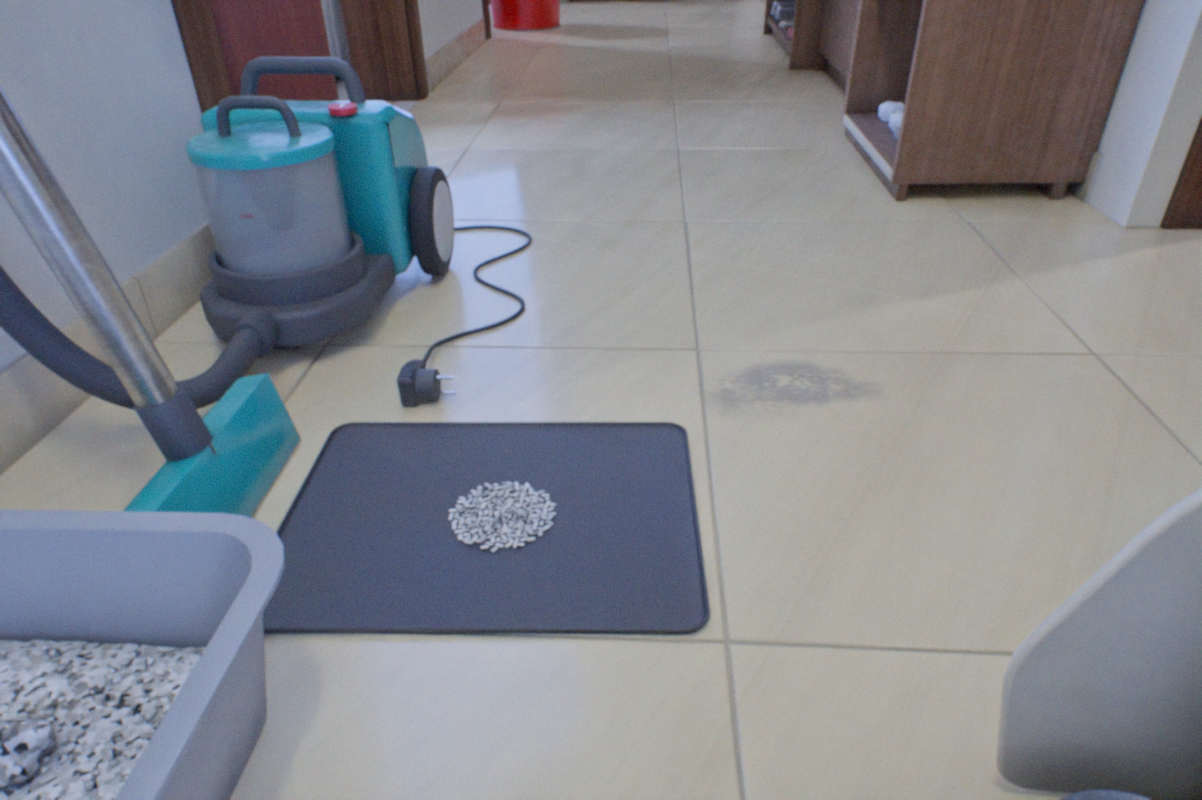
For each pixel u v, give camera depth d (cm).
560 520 71.5
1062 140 137.1
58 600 55.3
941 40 130.2
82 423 86.6
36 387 83.3
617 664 58.5
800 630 61.0
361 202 104.4
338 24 235.3
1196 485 75.2
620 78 241.8
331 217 105.7
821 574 65.9
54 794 45.4
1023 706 46.2
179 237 109.1
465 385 92.2
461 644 60.3
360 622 61.9
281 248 106.1
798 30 242.1
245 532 52.2
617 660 58.8
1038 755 48.1
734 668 58.2
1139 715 45.7
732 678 57.6
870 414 85.9
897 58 172.4
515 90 229.4
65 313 88.4
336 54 236.0
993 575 65.7
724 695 56.2
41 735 46.1
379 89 217.6
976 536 69.6
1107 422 84.0
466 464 78.8
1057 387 89.9
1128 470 77.2
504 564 67.0
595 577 65.5
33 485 77.7
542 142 181.8
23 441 81.7
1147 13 126.4
